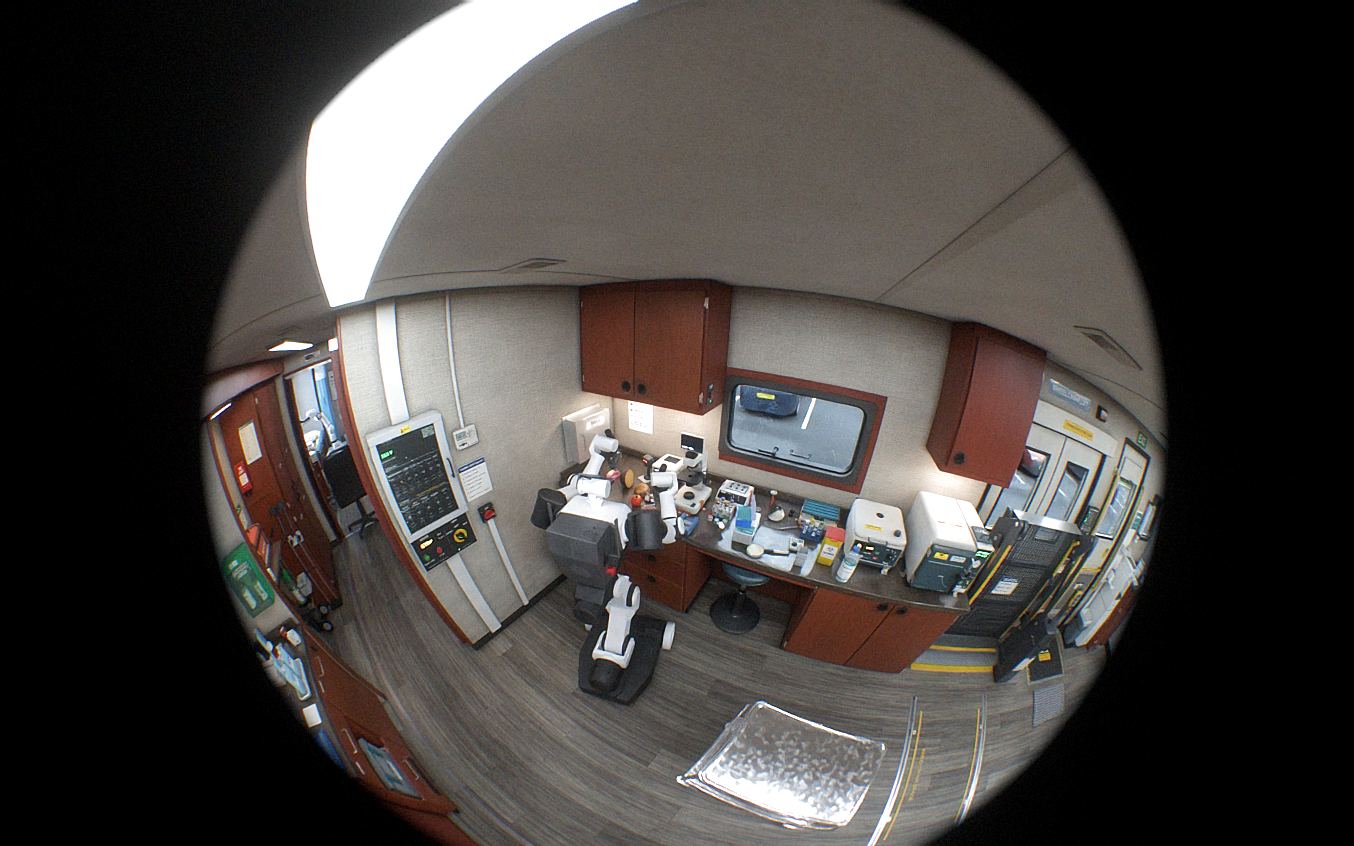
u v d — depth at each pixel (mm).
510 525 1621
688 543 1531
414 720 624
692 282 1378
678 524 1280
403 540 972
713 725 1139
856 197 246
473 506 1366
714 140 184
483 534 1440
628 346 1656
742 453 1900
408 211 198
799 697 1267
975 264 287
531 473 1724
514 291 1324
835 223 357
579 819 441
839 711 1107
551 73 73
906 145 112
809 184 247
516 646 1491
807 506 1637
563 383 1818
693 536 1536
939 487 1330
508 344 1391
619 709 1212
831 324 1405
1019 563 959
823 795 344
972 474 975
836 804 286
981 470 930
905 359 1262
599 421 2050
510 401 1491
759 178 257
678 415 2049
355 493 1806
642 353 1626
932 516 1121
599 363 1799
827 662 1483
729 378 1780
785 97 105
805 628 1394
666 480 1445
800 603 1607
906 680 1165
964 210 160
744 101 119
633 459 2309
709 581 2267
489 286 1177
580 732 1018
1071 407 675
